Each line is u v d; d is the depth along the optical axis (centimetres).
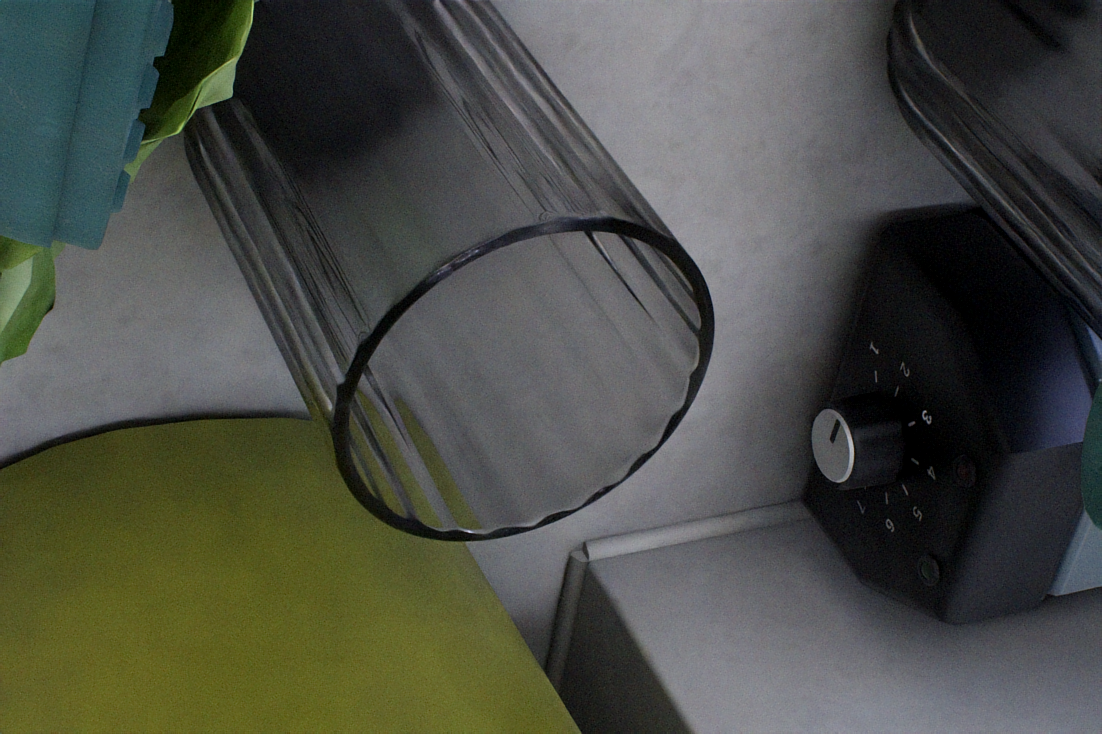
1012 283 47.5
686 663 50.5
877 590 50.9
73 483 42.7
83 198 14.1
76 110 13.0
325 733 38.1
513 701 40.8
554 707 42.2
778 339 50.9
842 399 48.8
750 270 49.0
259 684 38.8
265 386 45.3
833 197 48.6
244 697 38.4
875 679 51.0
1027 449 45.5
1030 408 46.0
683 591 52.4
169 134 23.5
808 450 54.1
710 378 50.8
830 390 52.9
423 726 38.9
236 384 45.0
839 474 48.7
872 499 50.3
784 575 53.4
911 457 48.5
